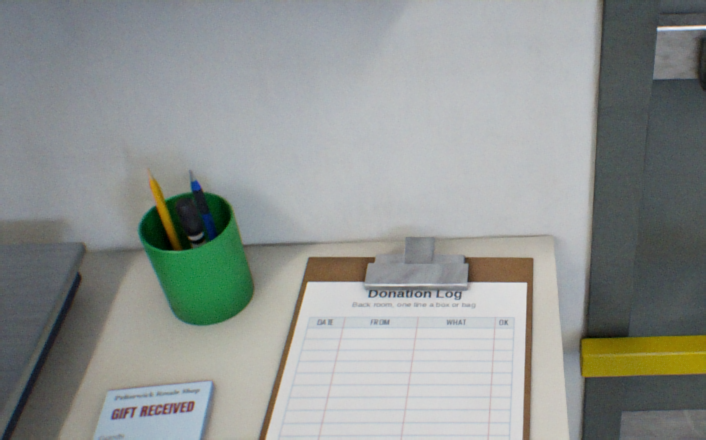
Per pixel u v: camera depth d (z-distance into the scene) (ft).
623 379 3.795
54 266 2.936
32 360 2.701
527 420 2.709
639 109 2.871
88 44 2.692
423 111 2.891
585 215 3.221
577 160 3.051
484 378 2.813
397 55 2.750
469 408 2.738
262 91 2.818
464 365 2.848
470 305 3.019
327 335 2.935
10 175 3.000
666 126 3.829
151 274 3.141
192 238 2.807
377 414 2.726
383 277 3.065
